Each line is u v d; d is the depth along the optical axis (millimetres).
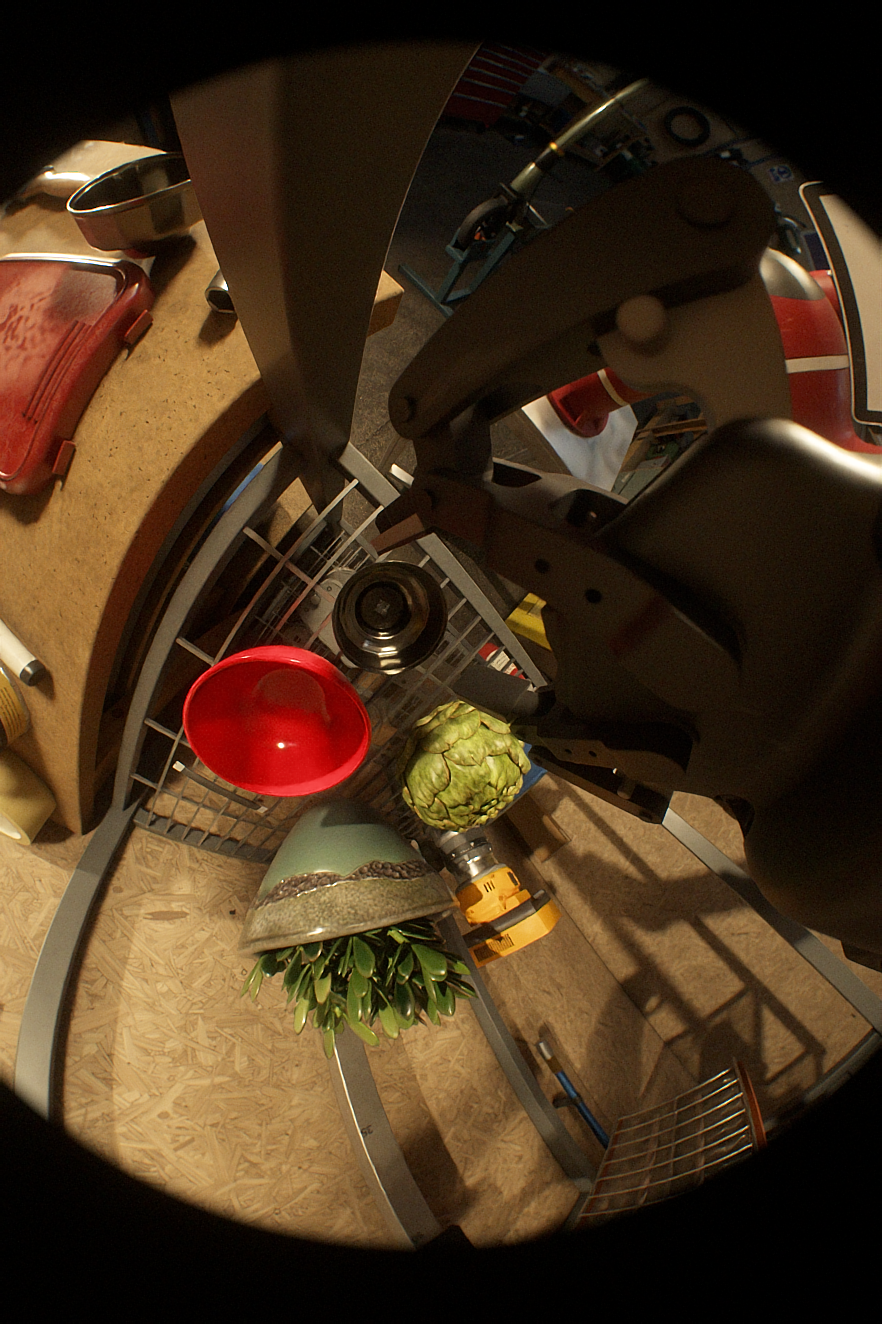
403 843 182
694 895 316
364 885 117
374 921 93
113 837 105
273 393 59
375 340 556
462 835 283
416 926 115
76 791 76
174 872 146
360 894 110
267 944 70
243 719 142
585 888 582
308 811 204
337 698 167
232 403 63
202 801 170
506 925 167
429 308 527
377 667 147
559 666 52
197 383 51
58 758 65
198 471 79
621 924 410
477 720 172
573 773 74
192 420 58
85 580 58
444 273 434
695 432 765
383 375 639
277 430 162
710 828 412
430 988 68
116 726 166
